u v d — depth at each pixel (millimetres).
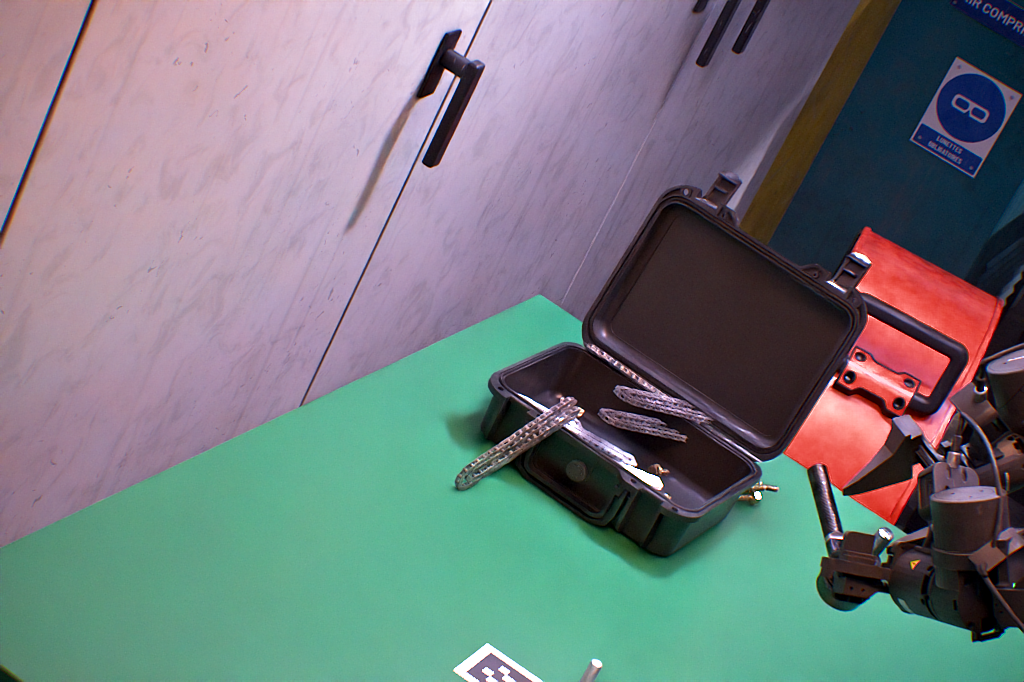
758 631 2558
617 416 2724
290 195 2526
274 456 2449
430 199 2898
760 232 4660
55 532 2181
